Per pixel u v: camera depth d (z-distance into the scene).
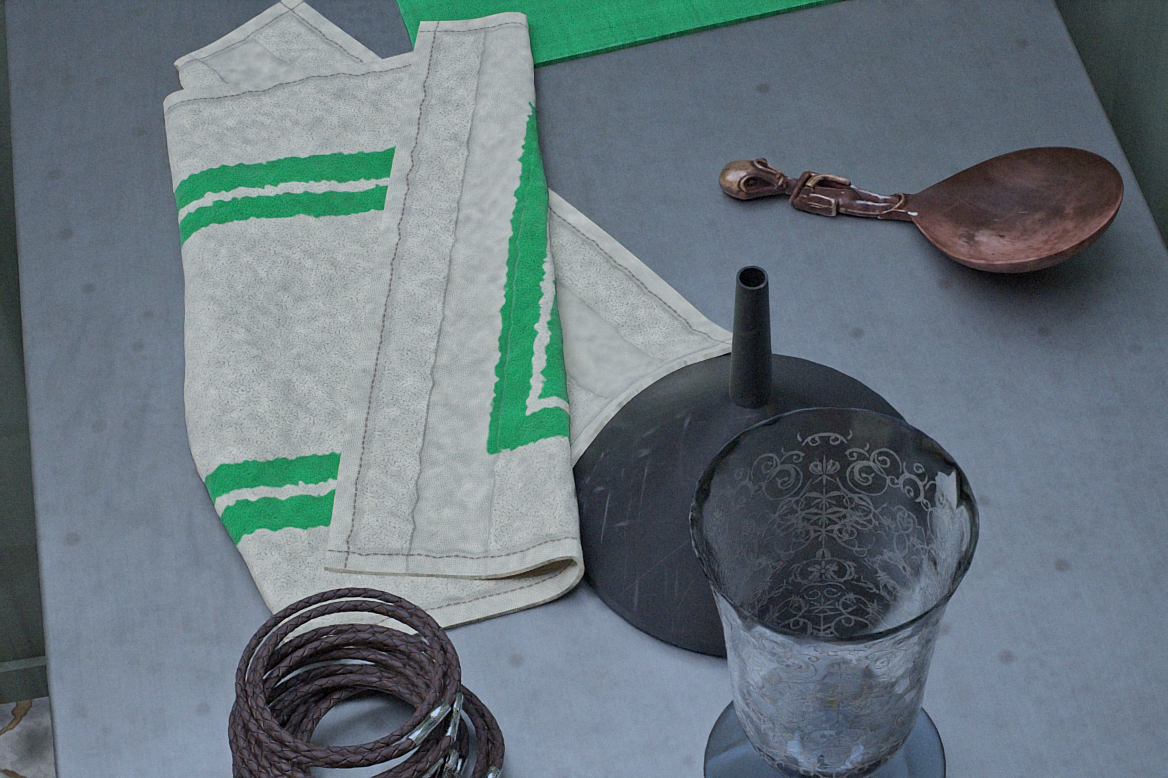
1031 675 0.968
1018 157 1.108
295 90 1.162
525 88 1.156
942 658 0.975
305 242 1.104
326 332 1.080
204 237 1.099
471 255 1.101
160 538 1.024
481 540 1.009
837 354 1.069
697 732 0.959
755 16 1.195
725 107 1.161
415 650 0.940
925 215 1.105
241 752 0.919
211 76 1.174
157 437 1.055
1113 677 0.966
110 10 1.219
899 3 1.200
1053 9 1.195
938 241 1.096
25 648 2.139
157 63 1.194
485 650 0.985
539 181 1.120
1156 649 0.973
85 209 1.137
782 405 0.971
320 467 1.037
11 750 2.191
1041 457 1.032
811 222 1.116
